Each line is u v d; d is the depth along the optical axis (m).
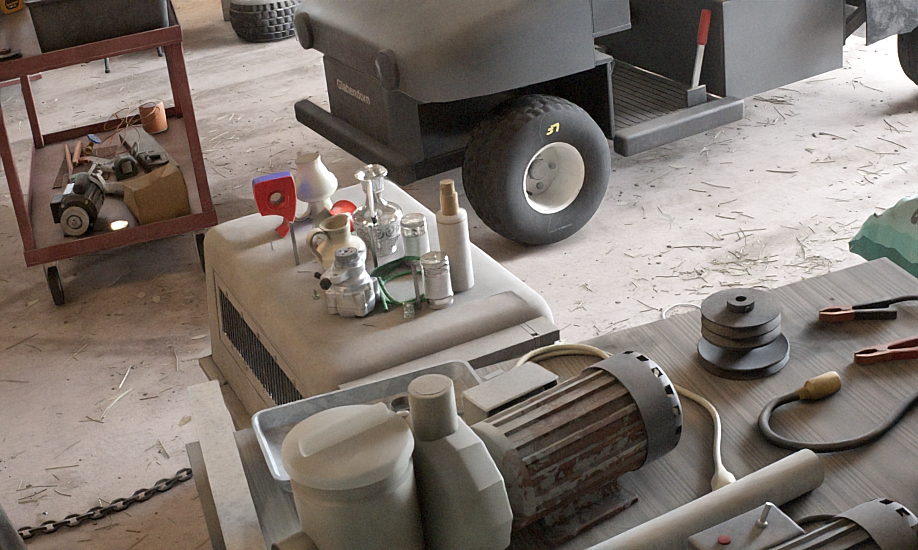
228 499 1.361
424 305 2.340
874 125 4.577
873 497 1.443
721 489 1.422
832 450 1.525
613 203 4.186
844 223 3.879
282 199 2.653
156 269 4.092
